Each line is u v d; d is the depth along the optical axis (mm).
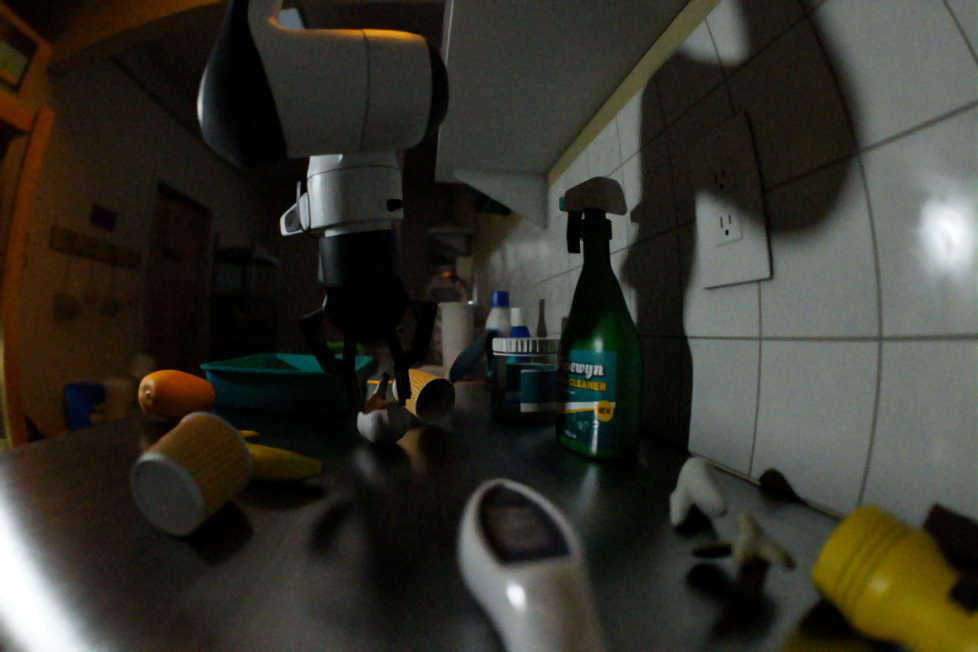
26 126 695
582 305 376
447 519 228
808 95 177
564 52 408
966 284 81
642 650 100
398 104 244
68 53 905
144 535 145
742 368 267
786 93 197
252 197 3897
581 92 495
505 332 763
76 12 908
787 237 219
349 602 136
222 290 3334
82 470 190
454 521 225
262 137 216
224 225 3304
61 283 1321
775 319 233
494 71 457
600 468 314
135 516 160
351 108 231
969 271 79
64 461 191
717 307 302
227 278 3433
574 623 84
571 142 657
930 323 106
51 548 93
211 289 3103
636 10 317
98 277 1637
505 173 805
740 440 259
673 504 202
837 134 161
